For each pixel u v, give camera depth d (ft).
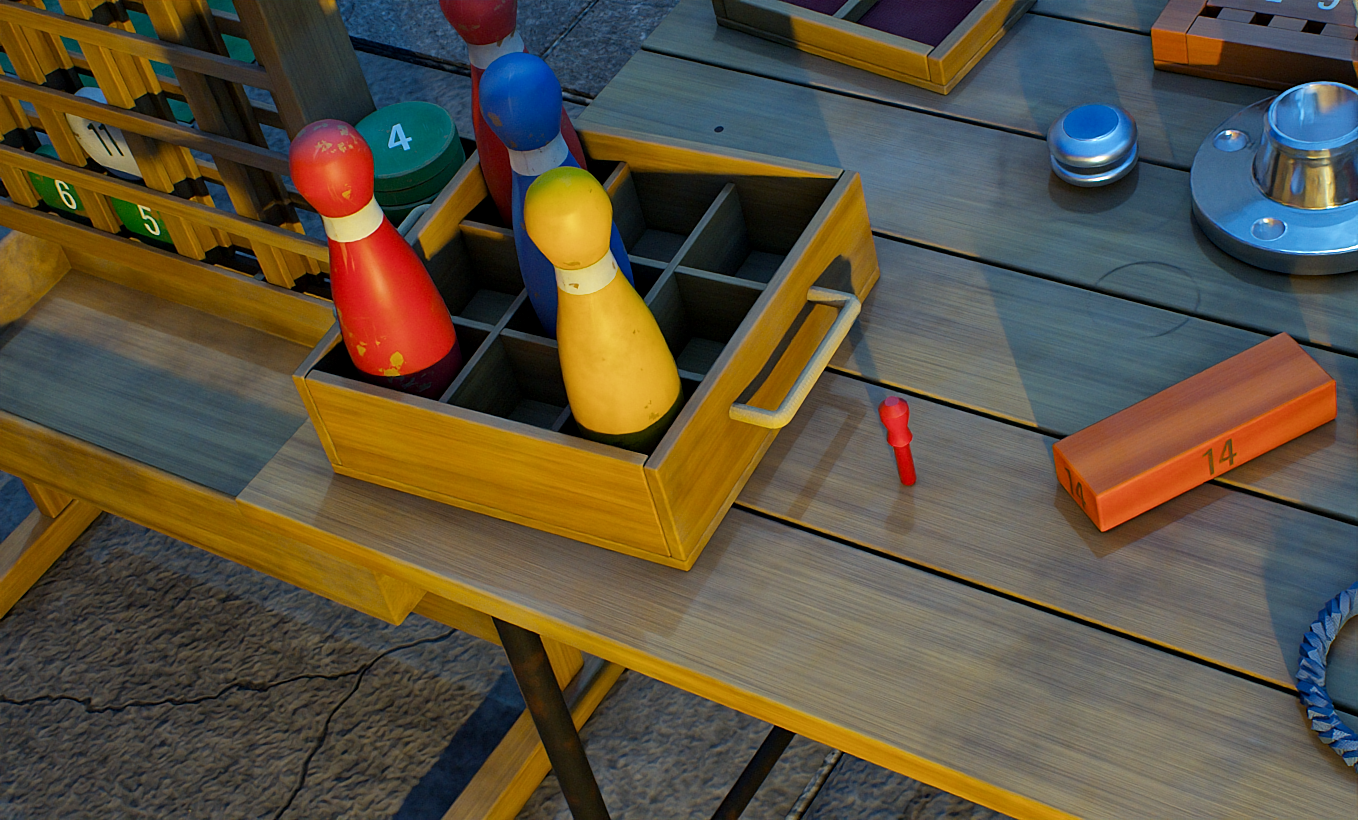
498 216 5.270
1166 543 4.417
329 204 4.507
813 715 4.317
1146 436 4.465
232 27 6.104
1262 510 4.423
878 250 5.126
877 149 5.355
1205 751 4.092
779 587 4.539
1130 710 4.181
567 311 4.383
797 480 4.718
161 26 6.044
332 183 4.468
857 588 4.497
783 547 4.606
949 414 4.753
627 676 7.681
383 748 7.694
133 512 7.325
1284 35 5.149
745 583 4.563
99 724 8.029
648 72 5.727
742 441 4.686
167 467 7.460
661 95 5.655
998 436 4.685
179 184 6.673
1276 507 4.421
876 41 5.461
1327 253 4.742
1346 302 4.736
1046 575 4.424
